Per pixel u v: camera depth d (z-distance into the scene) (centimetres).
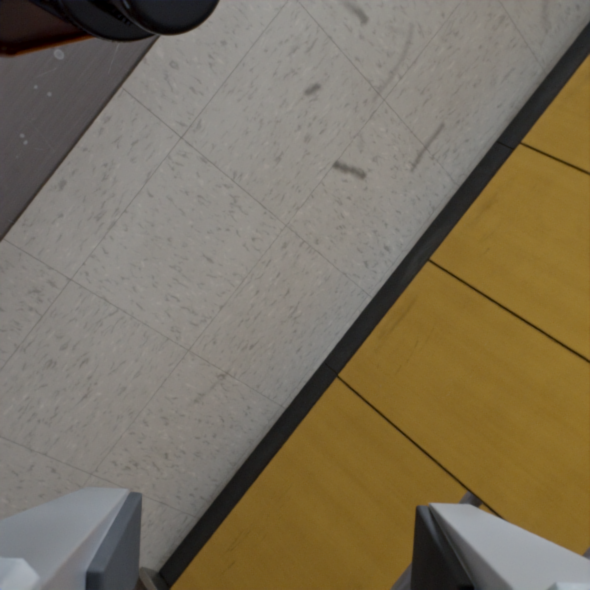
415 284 189.0
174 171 159.5
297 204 177.9
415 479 168.9
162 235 163.9
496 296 176.3
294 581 174.2
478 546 11.0
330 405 187.8
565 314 166.1
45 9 26.9
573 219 173.9
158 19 22.7
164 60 149.2
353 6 164.9
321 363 201.6
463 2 178.5
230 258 174.7
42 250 152.2
